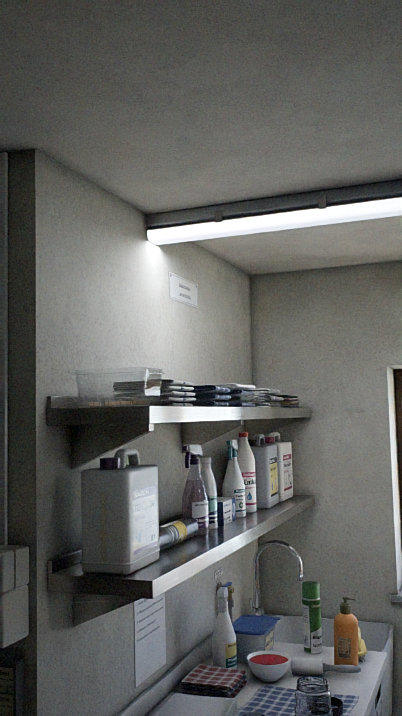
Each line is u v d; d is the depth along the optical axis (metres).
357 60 1.292
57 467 1.683
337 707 1.964
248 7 1.116
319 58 1.282
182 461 2.394
